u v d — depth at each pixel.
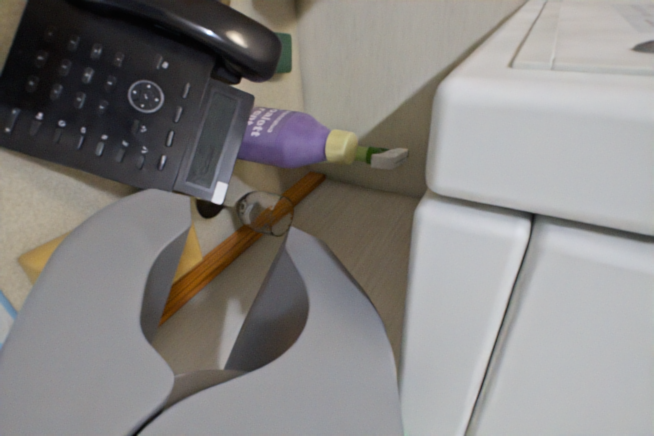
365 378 0.080
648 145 0.050
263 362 0.113
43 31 0.340
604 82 0.053
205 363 0.477
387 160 0.634
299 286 0.102
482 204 0.072
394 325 0.516
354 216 0.752
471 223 0.069
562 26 0.102
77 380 0.054
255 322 0.126
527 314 0.073
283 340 0.102
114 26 0.355
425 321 0.087
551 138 0.055
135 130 0.359
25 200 0.382
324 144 0.462
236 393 0.063
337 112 0.782
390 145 0.767
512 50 0.076
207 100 0.379
